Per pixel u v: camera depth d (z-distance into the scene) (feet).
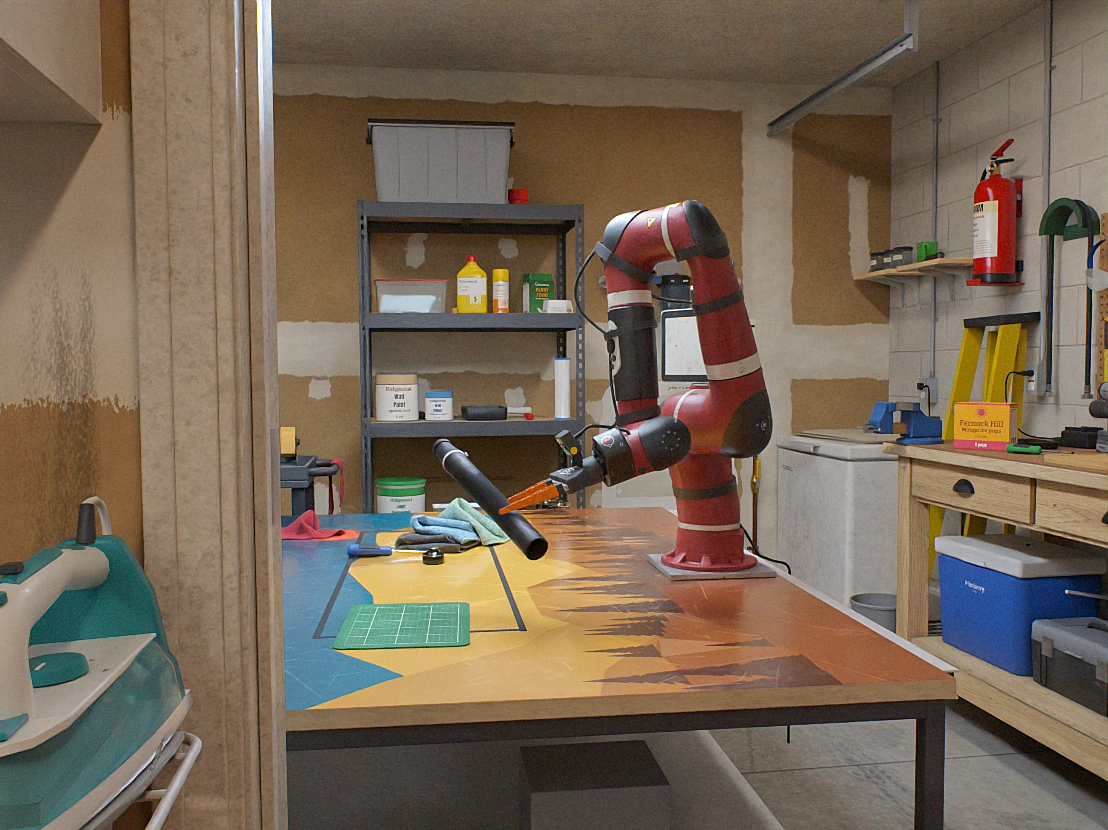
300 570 7.244
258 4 2.740
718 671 4.766
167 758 2.115
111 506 2.575
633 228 6.300
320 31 12.437
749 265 14.885
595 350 14.593
